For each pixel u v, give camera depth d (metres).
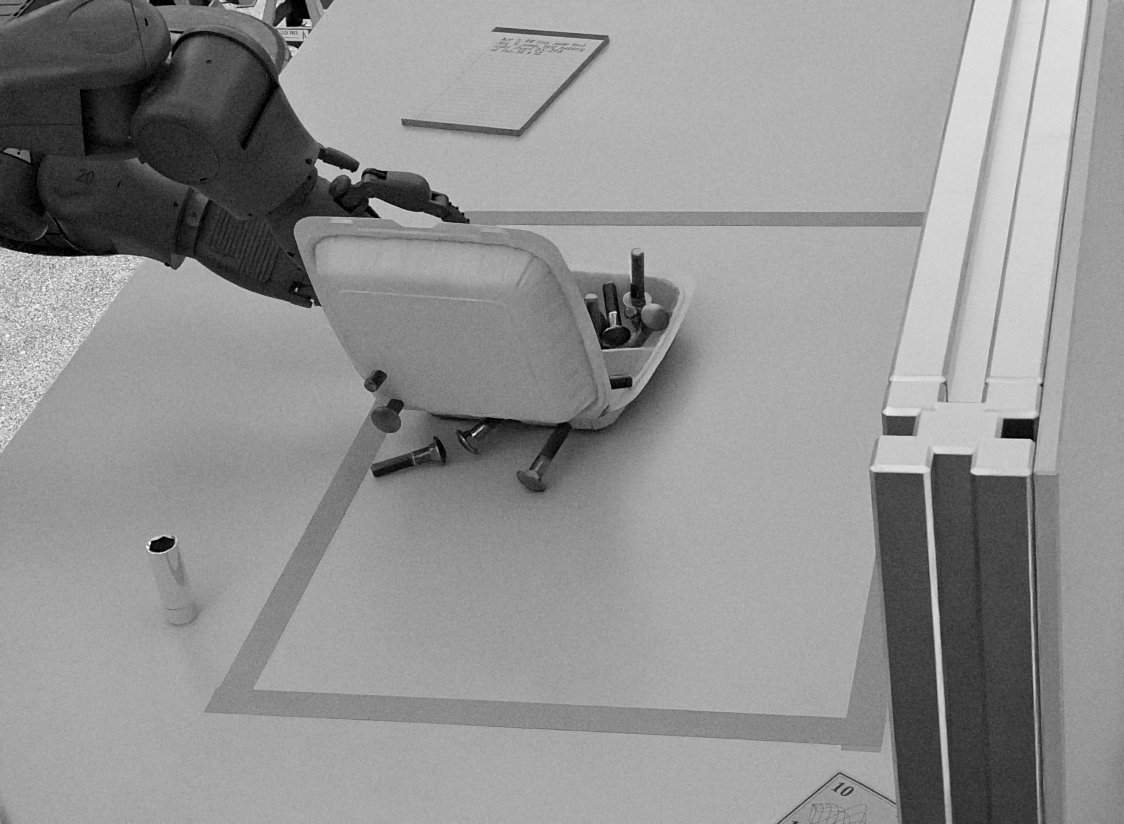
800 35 2.229
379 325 1.590
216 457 1.750
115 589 1.626
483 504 1.651
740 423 1.693
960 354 0.620
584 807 1.378
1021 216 0.659
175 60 1.578
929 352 0.607
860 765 1.377
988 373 0.596
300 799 1.418
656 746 1.414
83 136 1.578
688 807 1.366
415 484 1.684
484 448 1.711
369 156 2.138
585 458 1.682
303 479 1.709
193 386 1.840
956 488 0.577
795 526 1.580
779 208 1.952
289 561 1.625
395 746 1.447
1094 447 0.740
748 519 1.594
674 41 2.257
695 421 1.703
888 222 1.907
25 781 1.468
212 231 1.792
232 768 1.451
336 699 1.492
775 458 1.650
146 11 1.570
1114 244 0.860
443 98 2.204
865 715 1.412
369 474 1.703
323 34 2.386
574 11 2.349
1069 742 0.628
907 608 0.591
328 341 1.870
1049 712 0.600
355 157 2.141
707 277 1.873
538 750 1.426
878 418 1.674
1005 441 0.569
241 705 1.500
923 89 2.098
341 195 1.629
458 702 1.473
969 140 0.700
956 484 0.576
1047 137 0.695
